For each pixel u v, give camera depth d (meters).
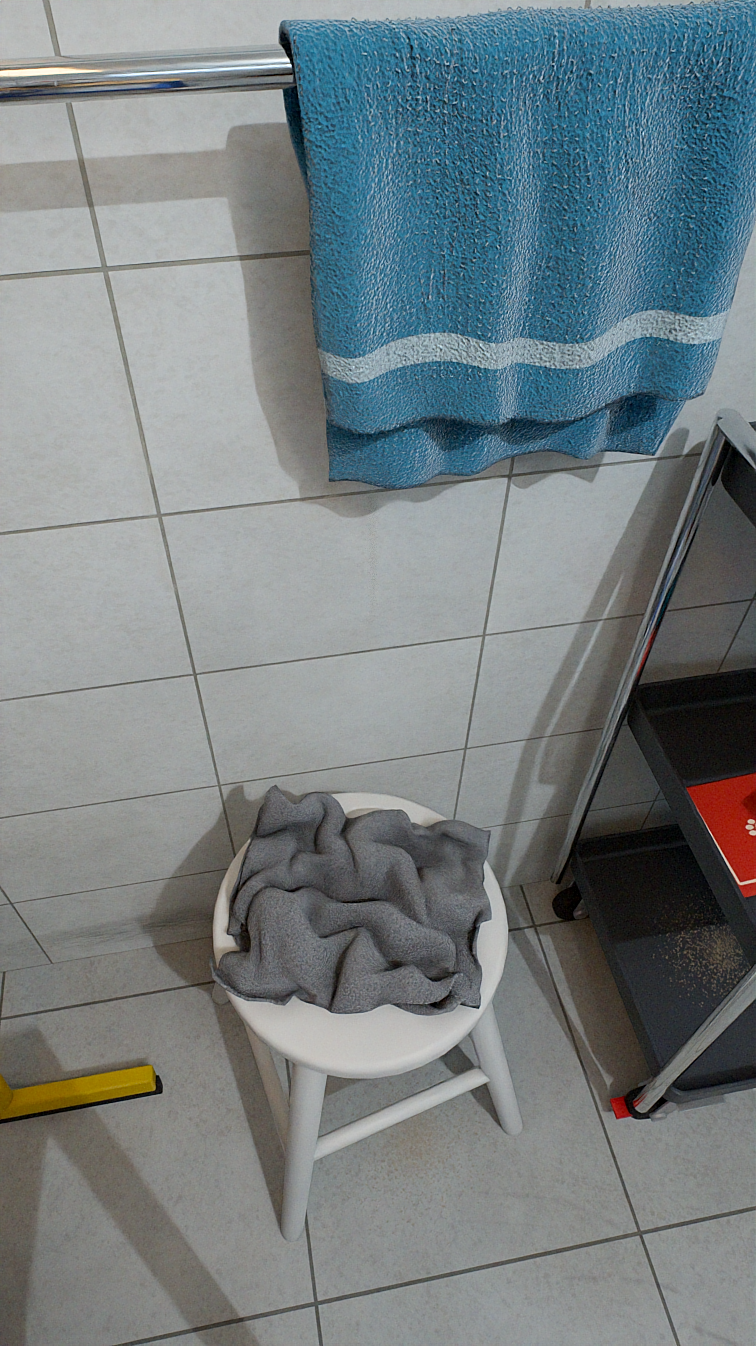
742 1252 1.007
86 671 0.807
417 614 0.828
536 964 1.244
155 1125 1.104
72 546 0.696
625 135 0.444
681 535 0.736
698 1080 1.011
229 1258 1.007
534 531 0.773
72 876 1.079
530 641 0.889
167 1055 1.163
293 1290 0.986
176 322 0.573
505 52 0.410
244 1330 0.961
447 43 0.406
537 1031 1.180
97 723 0.866
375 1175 1.064
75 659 0.793
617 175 0.457
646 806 1.208
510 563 0.799
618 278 0.506
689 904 1.162
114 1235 1.023
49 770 0.910
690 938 1.129
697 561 0.842
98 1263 1.005
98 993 1.221
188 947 1.266
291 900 0.758
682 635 0.927
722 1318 0.965
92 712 0.852
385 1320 0.966
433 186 0.459
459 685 0.924
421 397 0.551
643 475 0.746
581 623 0.882
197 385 0.609
